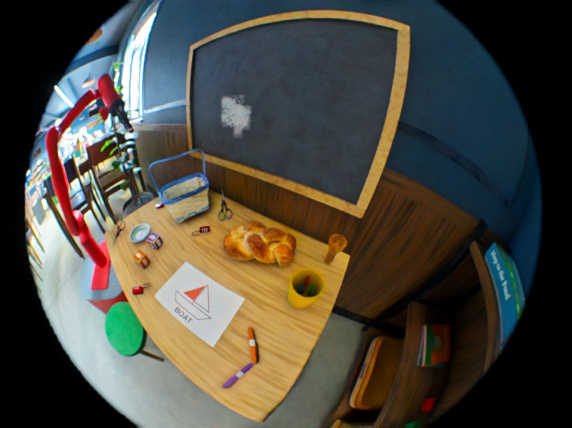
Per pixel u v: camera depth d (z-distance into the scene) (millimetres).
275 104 390
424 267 393
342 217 480
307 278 321
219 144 568
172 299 301
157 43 399
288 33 248
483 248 186
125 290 264
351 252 526
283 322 314
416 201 331
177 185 552
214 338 256
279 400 159
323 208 499
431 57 125
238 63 355
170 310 277
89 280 329
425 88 189
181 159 783
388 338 486
